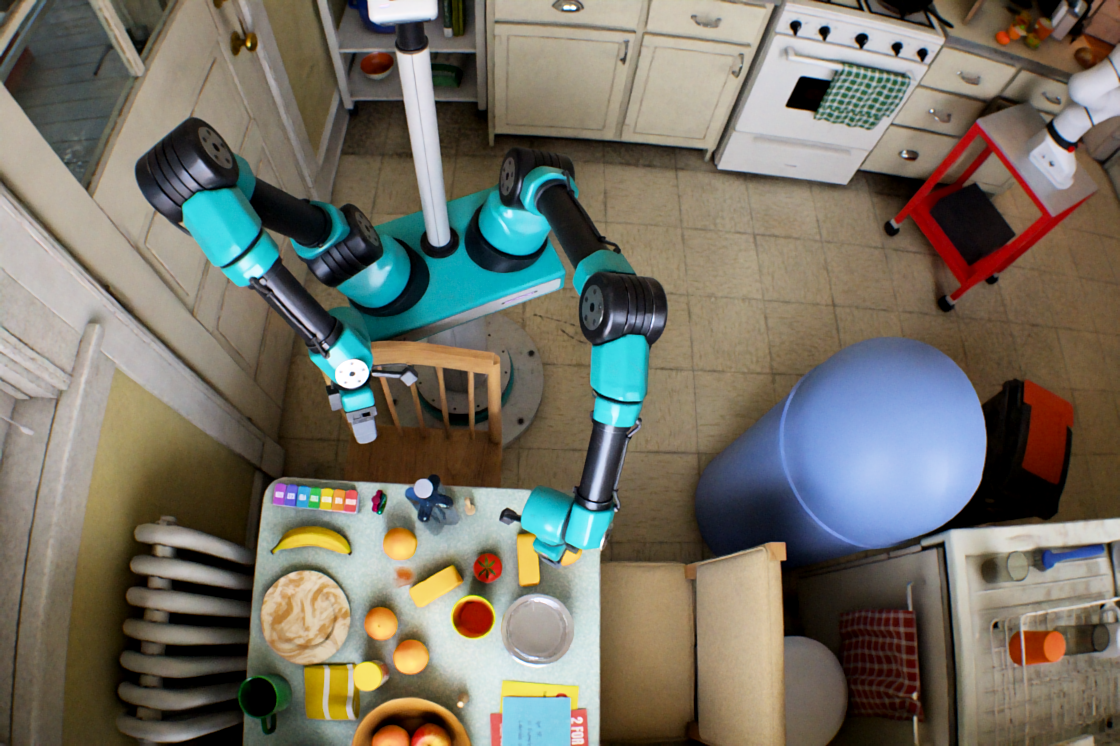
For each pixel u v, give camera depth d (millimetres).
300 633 1204
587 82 2207
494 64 2129
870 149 2383
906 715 1248
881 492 1186
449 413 2040
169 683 1166
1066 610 1144
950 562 1198
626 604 1534
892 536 1262
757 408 2272
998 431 1859
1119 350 2535
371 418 1102
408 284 1358
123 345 1110
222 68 1468
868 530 1269
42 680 787
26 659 779
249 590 1390
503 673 1217
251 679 1094
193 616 1432
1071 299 2606
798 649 1426
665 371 2294
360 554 1277
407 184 2499
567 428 2193
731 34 1968
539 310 2341
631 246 2469
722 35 1975
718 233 2526
